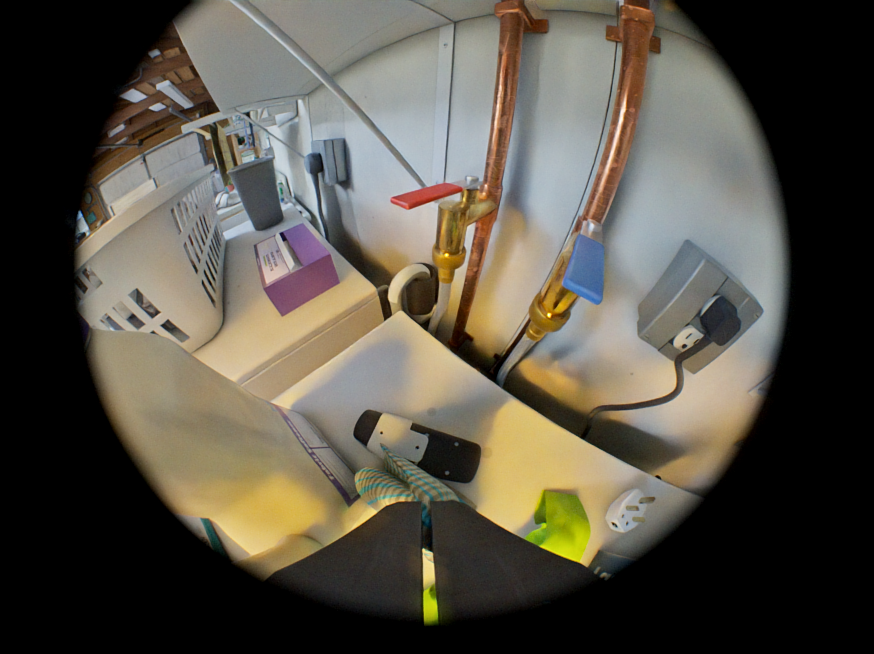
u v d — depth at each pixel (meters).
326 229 0.554
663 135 0.079
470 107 0.198
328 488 0.073
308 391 0.195
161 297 0.115
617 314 0.181
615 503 0.066
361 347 0.257
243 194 0.404
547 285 0.134
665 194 0.100
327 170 0.426
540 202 0.203
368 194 0.449
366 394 0.206
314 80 0.326
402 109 0.264
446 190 0.138
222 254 0.372
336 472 0.101
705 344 0.061
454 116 0.219
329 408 0.184
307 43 0.145
